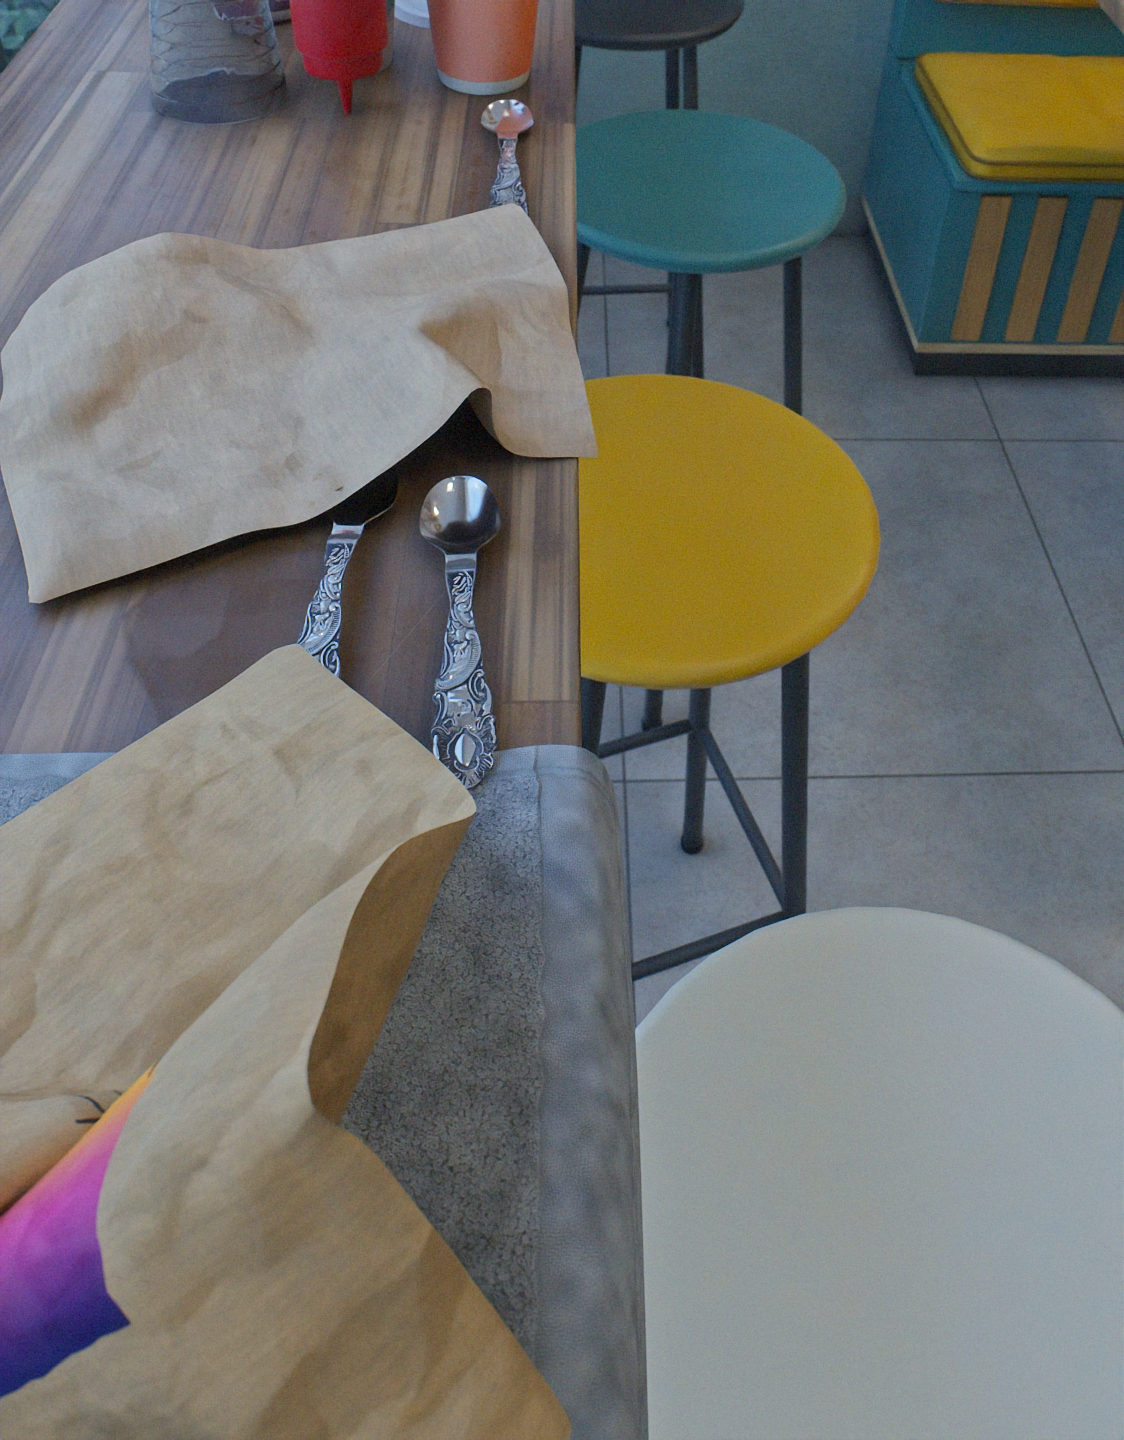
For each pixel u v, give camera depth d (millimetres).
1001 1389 557
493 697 477
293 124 825
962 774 1581
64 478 546
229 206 740
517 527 548
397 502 555
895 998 690
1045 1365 565
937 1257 596
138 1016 368
